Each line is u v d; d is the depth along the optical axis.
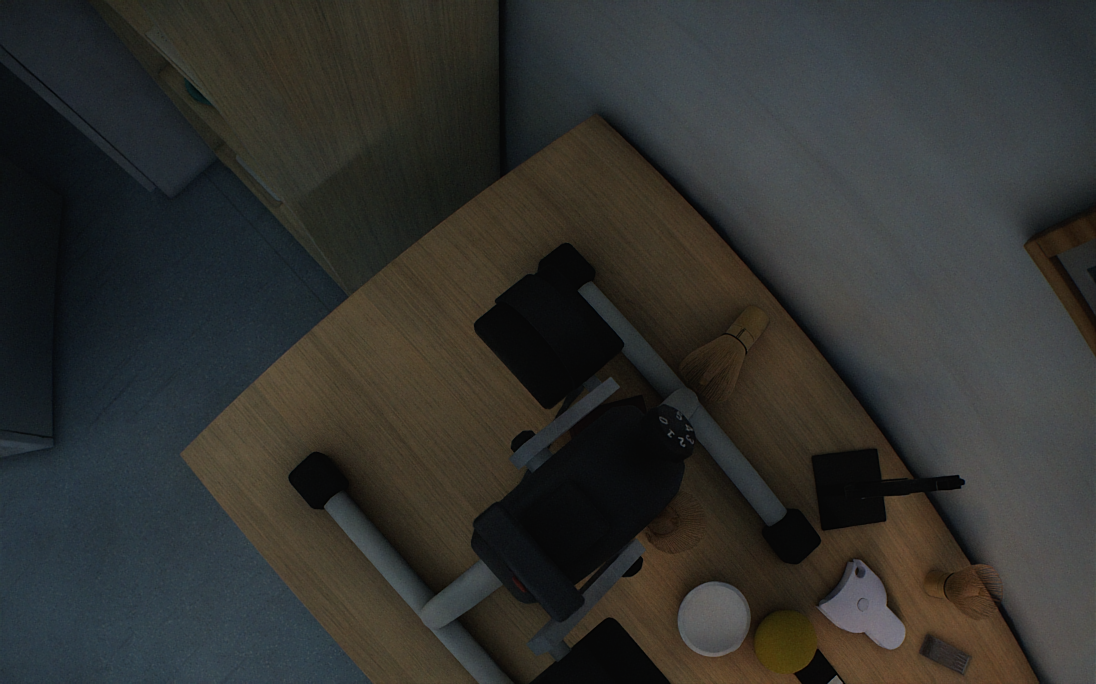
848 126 0.494
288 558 0.828
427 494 0.825
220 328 1.515
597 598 0.580
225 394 1.529
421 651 0.840
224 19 0.473
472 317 0.808
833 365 0.846
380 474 0.822
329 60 0.631
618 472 0.535
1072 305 0.404
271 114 0.653
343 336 0.807
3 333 1.290
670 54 0.599
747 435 0.826
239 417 0.812
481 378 0.815
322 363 0.809
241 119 0.625
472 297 0.806
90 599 1.562
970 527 0.816
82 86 0.957
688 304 0.811
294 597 1.572
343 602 0.834
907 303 0.621
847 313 0.730
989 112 0.358
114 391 1.520
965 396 0.644
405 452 0.820
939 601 0.848
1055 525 0.640
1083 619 0.692
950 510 0.835
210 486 0.818
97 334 1.506
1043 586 0.737
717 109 0.622
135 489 1.542
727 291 0.810
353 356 0.809
